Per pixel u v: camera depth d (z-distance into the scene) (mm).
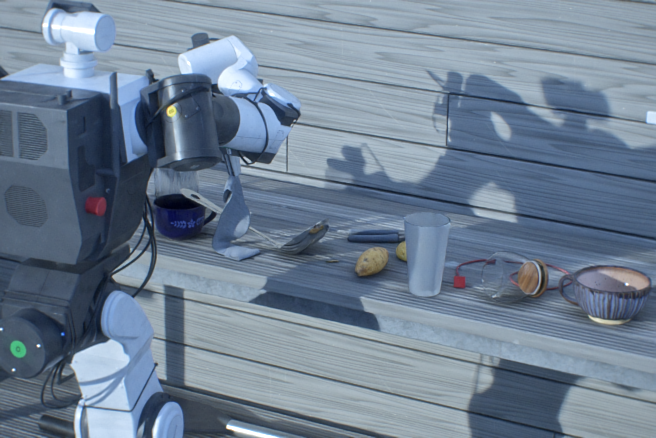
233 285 3440
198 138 2852
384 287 3337
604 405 3790
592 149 3626
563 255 3523
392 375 4034
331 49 3857
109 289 3078
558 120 3644
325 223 3457
